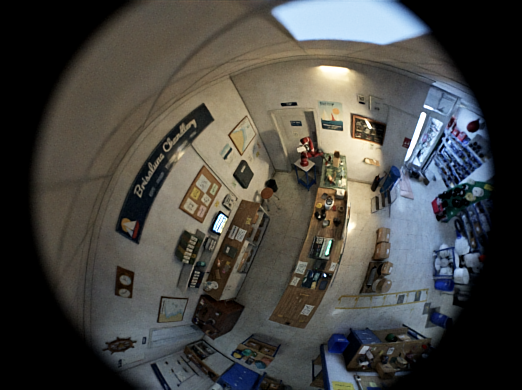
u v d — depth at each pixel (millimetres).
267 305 2112
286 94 1914
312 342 944
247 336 1505
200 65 334
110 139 168
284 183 3915
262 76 1661
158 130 1068
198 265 1782
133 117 271
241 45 262
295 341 1123
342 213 1958
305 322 1052
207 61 325
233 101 2131
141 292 672
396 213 1875
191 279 1507
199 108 1520
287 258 2719
